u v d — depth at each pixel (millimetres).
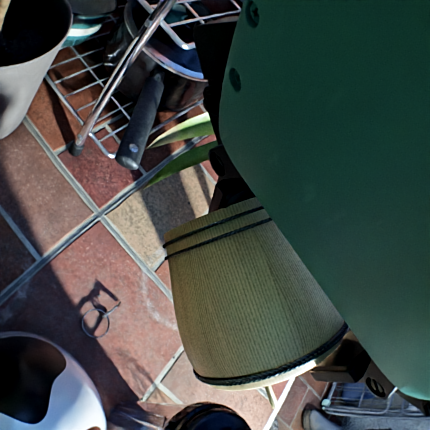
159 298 504
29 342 247
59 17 365
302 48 50
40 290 401
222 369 131
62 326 403
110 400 404
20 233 408
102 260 469
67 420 181
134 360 446
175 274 148
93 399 226
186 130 414
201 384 494
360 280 68
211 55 106
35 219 427
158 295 505
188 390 477
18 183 425
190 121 409
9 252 390
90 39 583
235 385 129
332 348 135
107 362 422
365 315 74
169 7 308
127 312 466
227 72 77
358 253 63
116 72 375
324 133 55
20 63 290
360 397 1462
